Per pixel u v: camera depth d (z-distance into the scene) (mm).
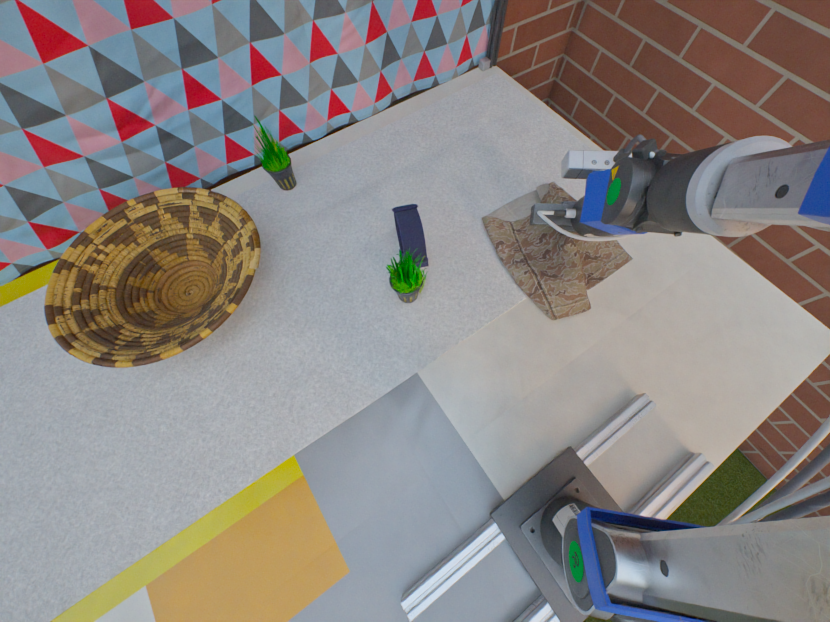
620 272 518
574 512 312
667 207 228
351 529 384
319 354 465
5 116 389
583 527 243
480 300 497
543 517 357
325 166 610
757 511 213
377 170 603
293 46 501
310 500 396
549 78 1022
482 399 442
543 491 375
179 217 491
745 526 148
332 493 399
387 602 357
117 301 453
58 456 415
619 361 461
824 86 585
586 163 385
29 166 439
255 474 405
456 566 355
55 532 382
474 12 631
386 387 446
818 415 870
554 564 344
